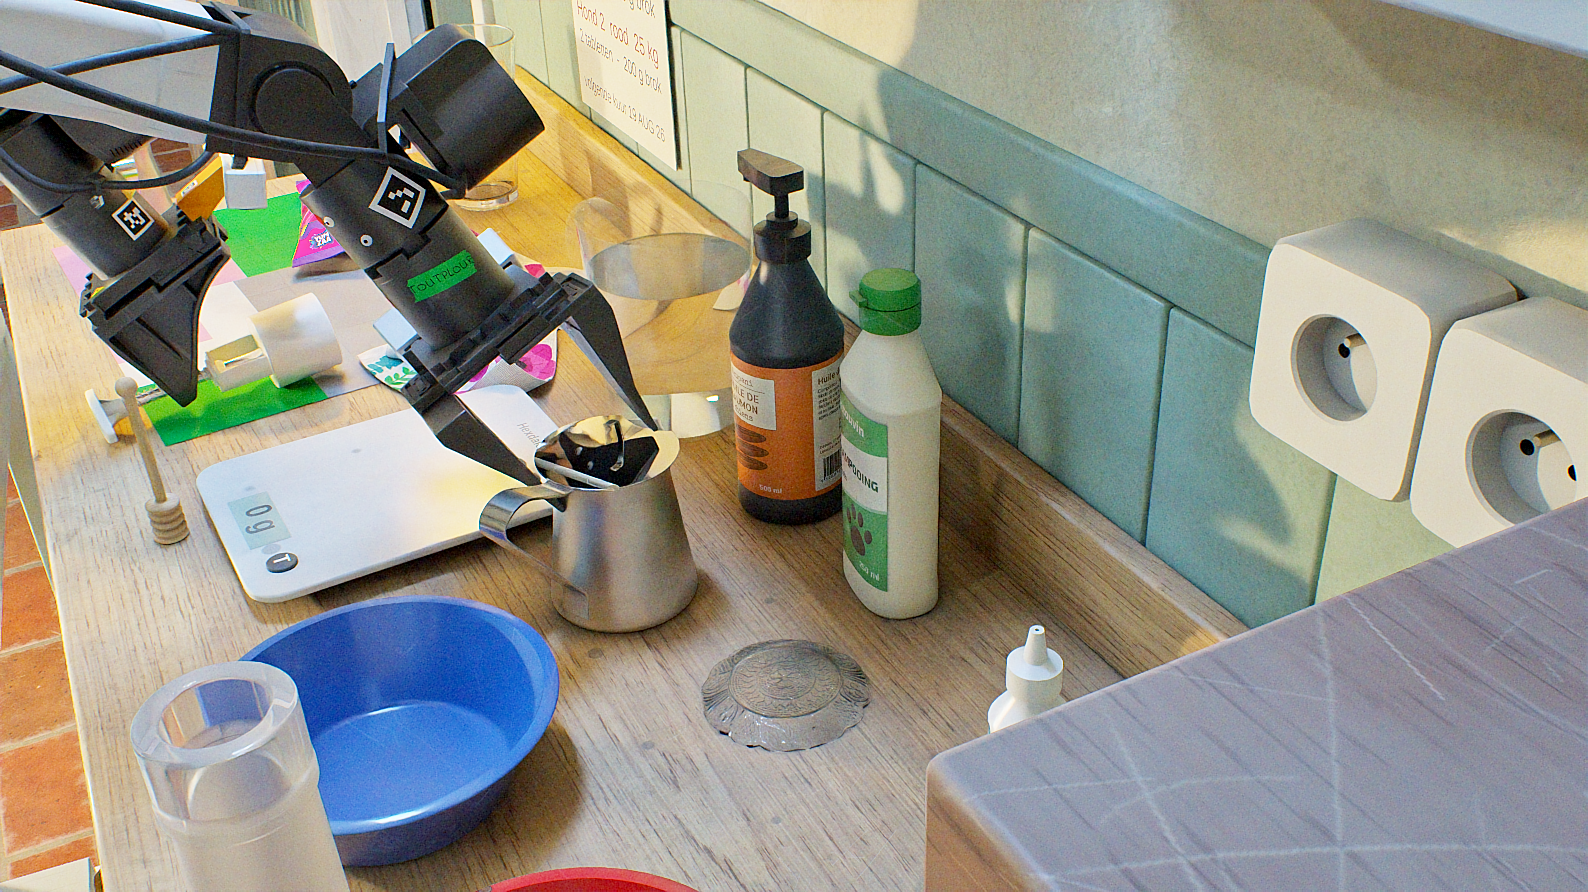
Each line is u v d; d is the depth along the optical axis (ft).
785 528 2.996
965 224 2.758
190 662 2.697
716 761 2.429
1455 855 0.427
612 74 4.185
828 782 2.378
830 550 2.925
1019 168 2.554
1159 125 2.251
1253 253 2.103
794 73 3.215
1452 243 1.825
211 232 3.283
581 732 2.500
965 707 2.519
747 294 2.841
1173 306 2.318
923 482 2.586
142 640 2.757
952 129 2.711
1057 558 2.652
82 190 3.113
